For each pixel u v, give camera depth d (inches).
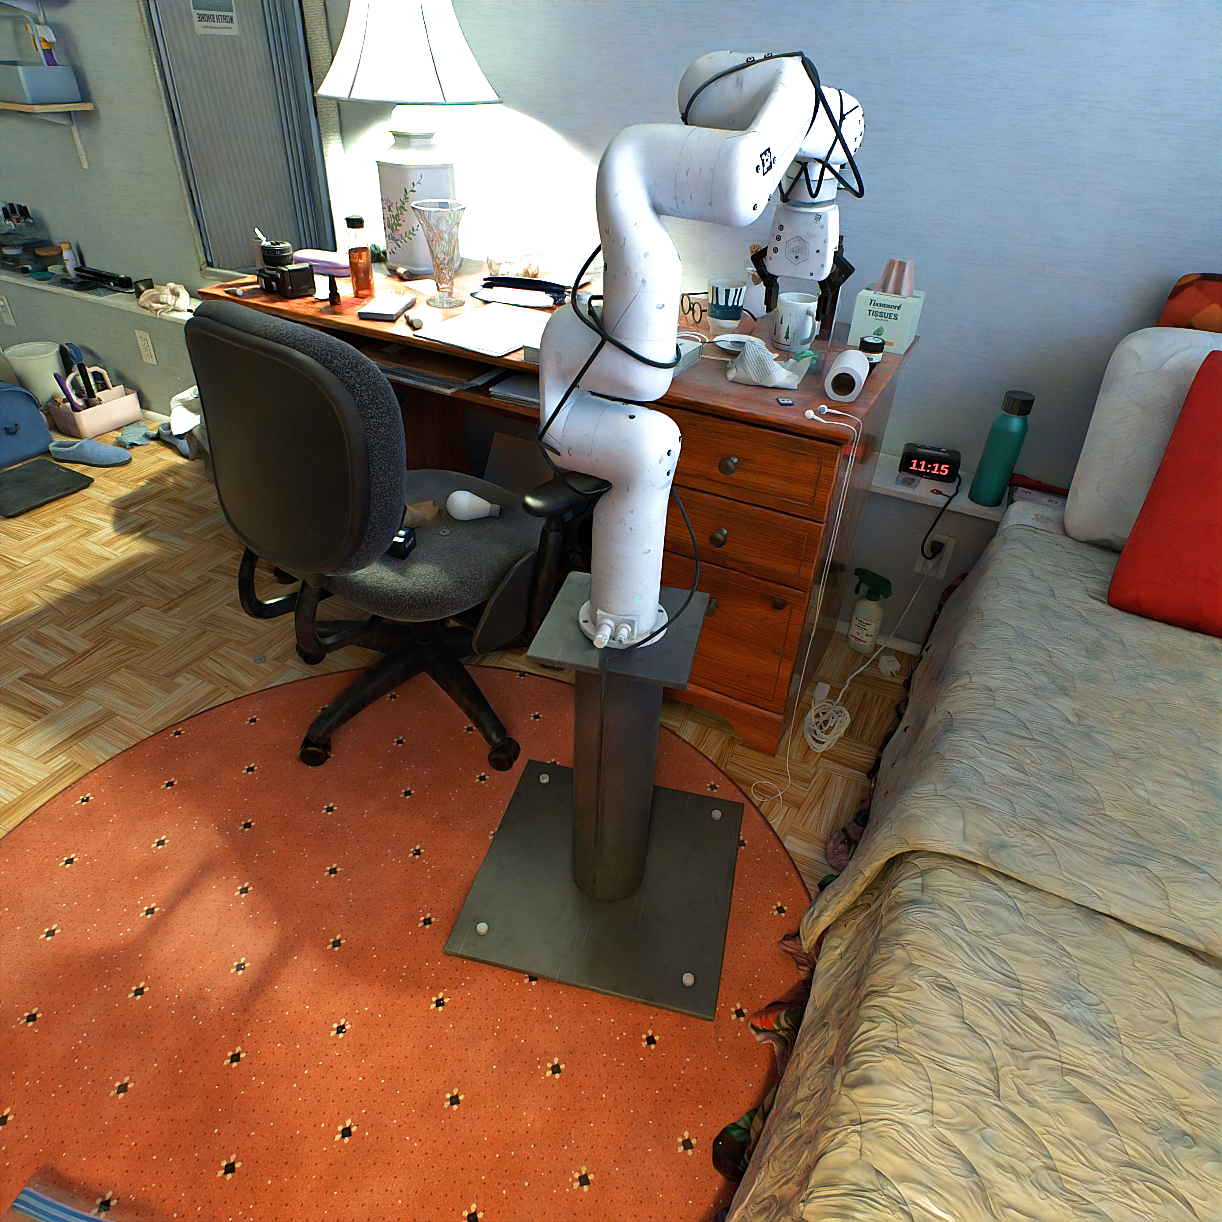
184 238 109.14
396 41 67.92
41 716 69.62
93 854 58.22
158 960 51.94
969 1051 29.33
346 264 77.18
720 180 31.28
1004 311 69.14
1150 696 46.15
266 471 51.30
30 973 50.91
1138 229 62.24
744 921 55.87
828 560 63.10
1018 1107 27.93
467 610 62.77
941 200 67.19
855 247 71.95
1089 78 59.18
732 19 67.55
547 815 61.96
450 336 63.92
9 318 125.28
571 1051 48.32
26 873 56.73
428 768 66.18
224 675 74.84
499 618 60.20
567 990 51.38
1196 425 53.48
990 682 46.77
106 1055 47.11
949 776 39.98
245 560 57.59
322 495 49.91
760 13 66.44
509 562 61.66
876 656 80.97
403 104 67.93
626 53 72.58
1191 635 51.17
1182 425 54.37
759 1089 46.99
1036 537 60.81
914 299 63.99
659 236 32.90
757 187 31.60
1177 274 62.53
